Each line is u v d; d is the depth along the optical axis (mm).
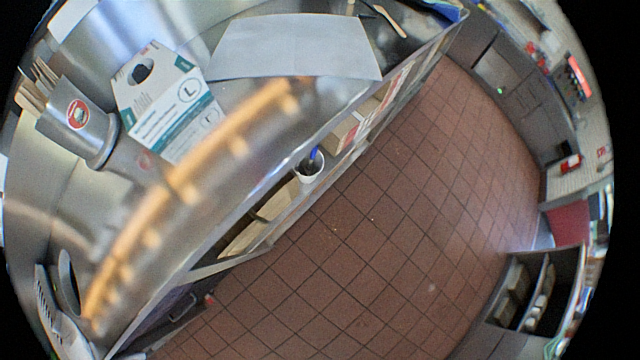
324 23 287
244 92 233
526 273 718
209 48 268
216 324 889
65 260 163
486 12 737
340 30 280
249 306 937
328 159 600
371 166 1178
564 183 654
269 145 210
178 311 536
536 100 833
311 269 1007
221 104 228
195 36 287
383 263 1012
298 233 1063
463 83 1486
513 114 1262
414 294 948
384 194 1128
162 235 180
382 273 995
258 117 221
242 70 245
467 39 1188
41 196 116
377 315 920
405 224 1076
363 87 237
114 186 195
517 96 1073
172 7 192
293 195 402
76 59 96
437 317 885
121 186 195
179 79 172
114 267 162
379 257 1023
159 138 202
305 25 283
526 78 819
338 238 1056
